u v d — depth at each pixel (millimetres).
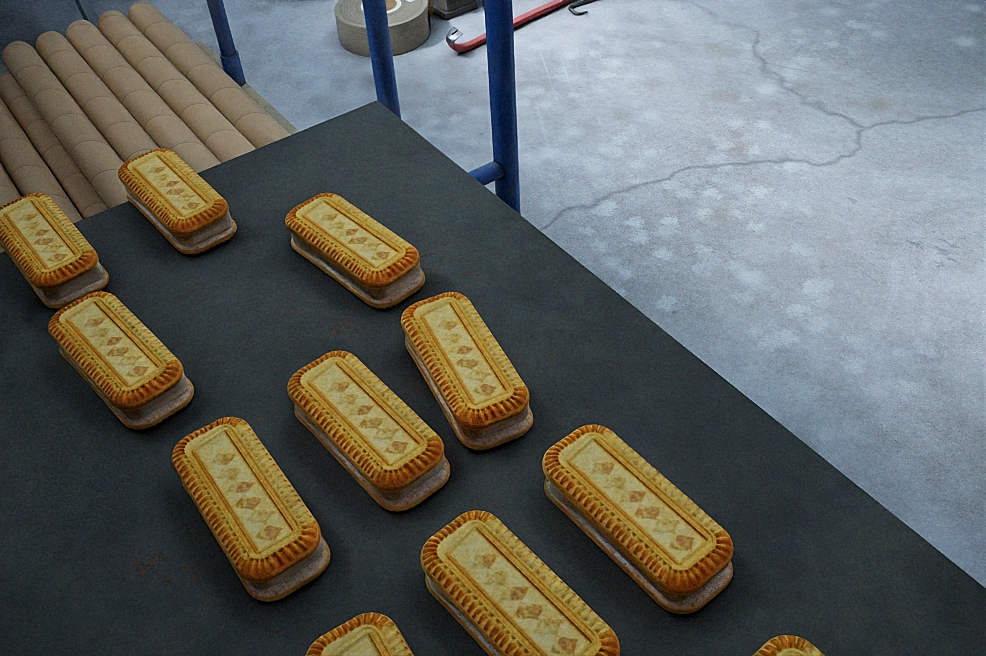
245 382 437
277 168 555
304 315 466
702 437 401
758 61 2148
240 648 345
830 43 2187
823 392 1458
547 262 485
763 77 2099
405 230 509
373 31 1172
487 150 1957
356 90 2150
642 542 343
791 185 1823
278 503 363
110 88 1631
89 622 355
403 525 378
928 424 1405
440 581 338
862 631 337
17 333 468
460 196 527
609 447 373
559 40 2261
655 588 346
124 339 431
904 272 1636
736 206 1787
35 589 366
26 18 2487
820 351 1518
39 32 2428
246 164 560
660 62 2167
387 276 454
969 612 340
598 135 1975
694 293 1627
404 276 465
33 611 360
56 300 475
